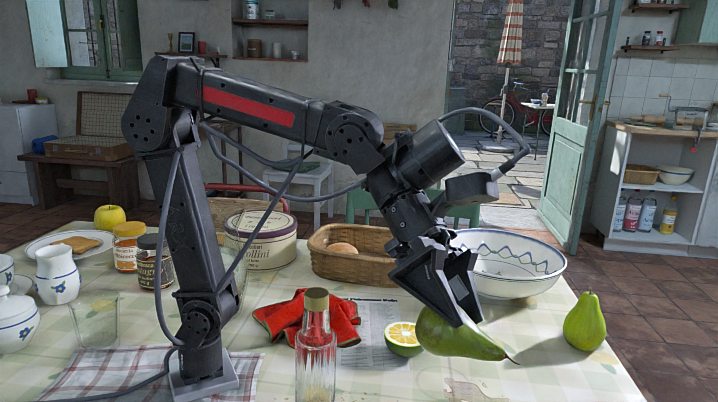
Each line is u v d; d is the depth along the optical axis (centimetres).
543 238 354.2
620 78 335.7
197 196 62.0
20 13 377.5
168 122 56.3
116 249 100.7
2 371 70.3
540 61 867.7
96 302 90.4
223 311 64.3
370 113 56.2
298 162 55.4
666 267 310.7
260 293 96.3
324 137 54.5
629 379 74.2
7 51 387.7
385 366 74.9
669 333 232.4
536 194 474.5
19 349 75.3
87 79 402.0
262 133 380.5
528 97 886.5
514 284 89.2
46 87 392.3
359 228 116.2
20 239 314.1
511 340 83.4
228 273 60.7
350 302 93.6
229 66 368.8
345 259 99.9
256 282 100.9
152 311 88.1
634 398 69.9
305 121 53.9
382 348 79.5
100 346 77.1
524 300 97.8
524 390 70.7
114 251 101.4
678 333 232.7
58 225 341.5
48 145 349.9
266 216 57.8
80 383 68.3
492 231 113.5
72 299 90.3
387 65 353.8
